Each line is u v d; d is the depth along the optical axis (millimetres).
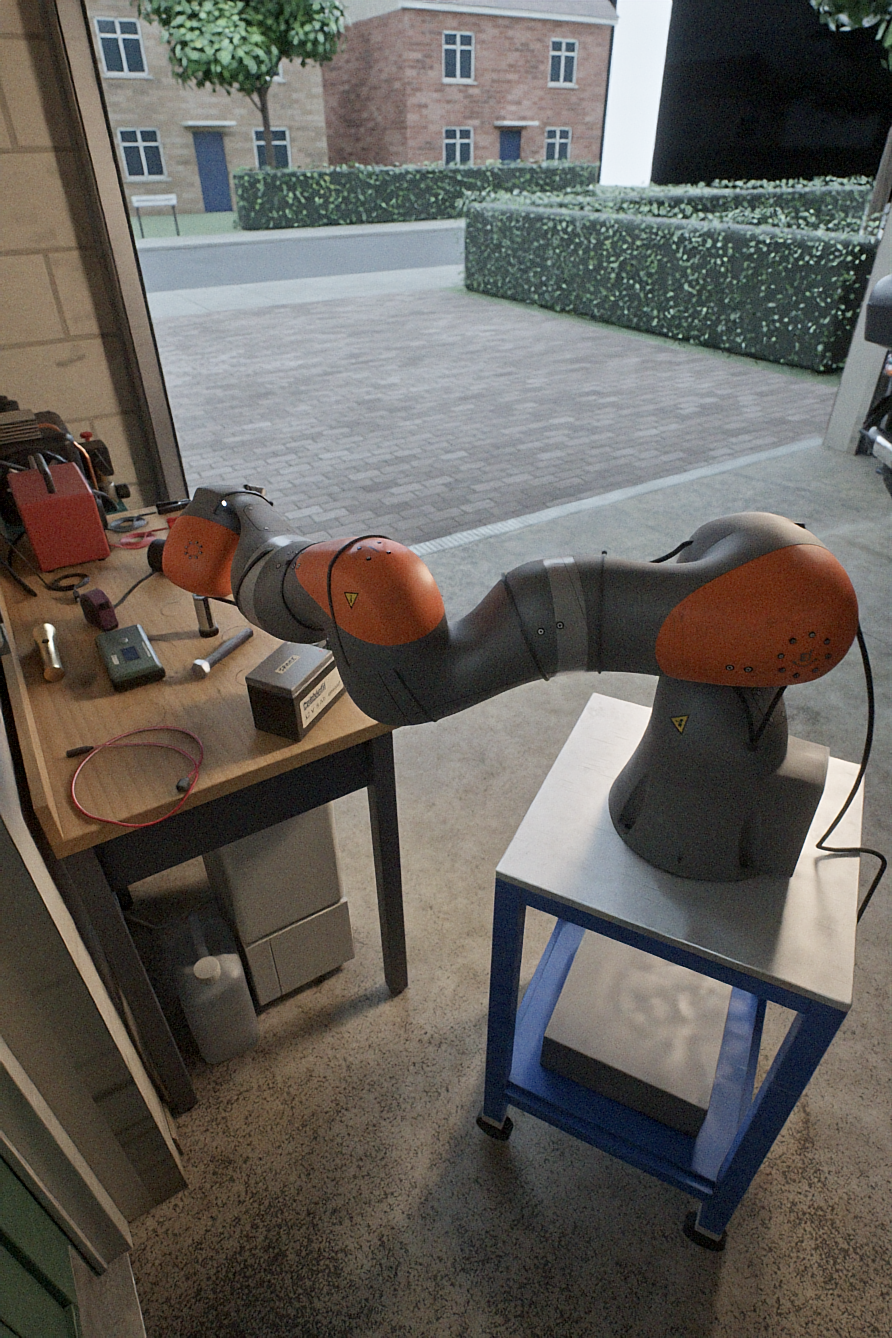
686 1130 1218
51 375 2143
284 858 1419
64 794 1073
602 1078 1250
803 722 2443
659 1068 1216
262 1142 1422
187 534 1033
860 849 989
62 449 1865
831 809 1057
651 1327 1191
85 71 1776
